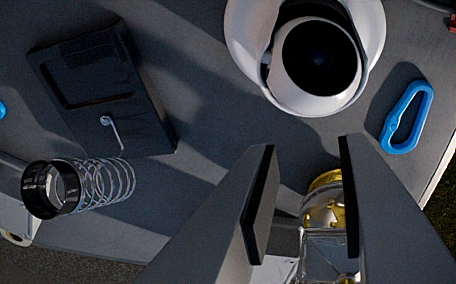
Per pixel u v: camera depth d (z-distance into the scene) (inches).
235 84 12.13
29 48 12.21
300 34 7.66
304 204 13.72
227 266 2.09
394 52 10.25
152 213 17.84
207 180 15.57
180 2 10.41
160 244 19.76
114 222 18.98
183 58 11.74
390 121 11.70
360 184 2.41
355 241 2.28
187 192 16.32
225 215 2.49
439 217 50.63
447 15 8.95
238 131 13.50
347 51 7.60
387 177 2.38
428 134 12.09
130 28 11.23
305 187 15.00
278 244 15.60
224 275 2.03
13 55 12.51
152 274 2.05
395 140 12.57
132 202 17.47
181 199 16.72
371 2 8.29
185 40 11.28
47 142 15.51
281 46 7.66
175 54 11.68
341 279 11.78
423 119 11.36
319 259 12.05
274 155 3.46
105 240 20.49
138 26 11.15
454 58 9.84
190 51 11.53
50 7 10.99
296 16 8.86
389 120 11.69
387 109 11.73
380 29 8.75
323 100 7.64
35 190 10.33
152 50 11.69
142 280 2.02
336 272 11.82
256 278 16.91
